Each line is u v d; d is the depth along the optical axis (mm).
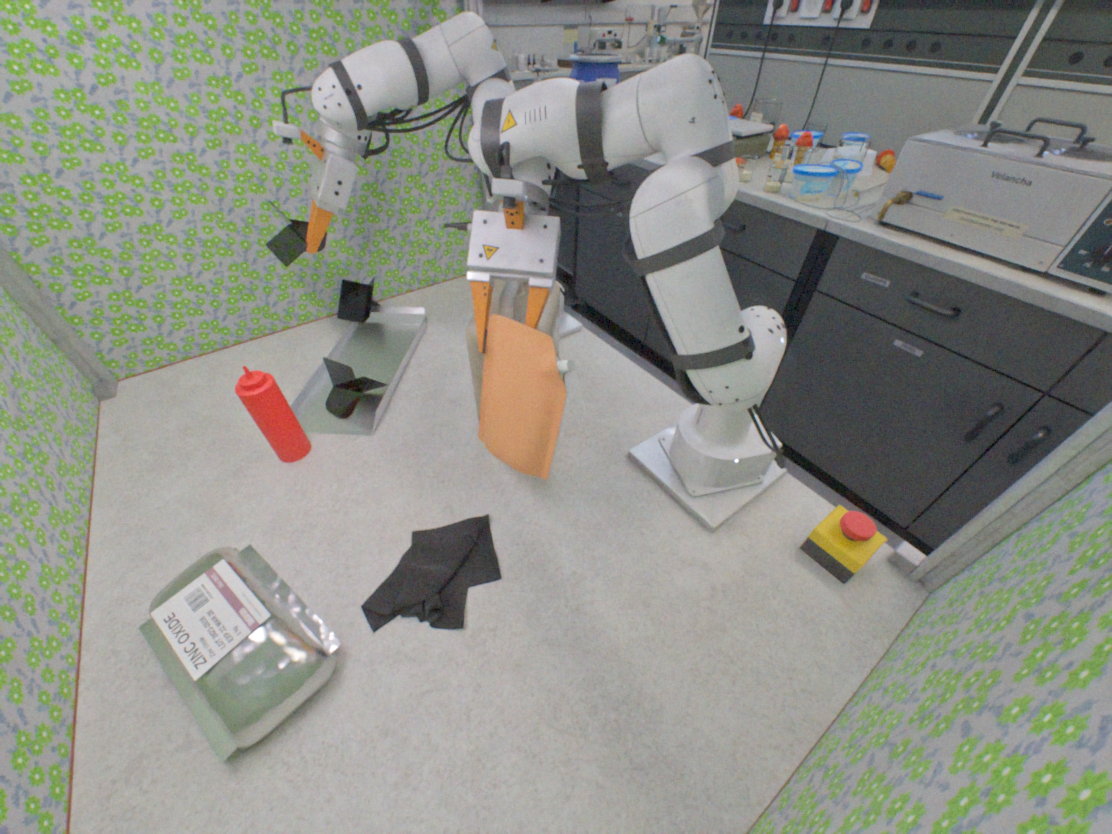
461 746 458
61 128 673
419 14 857
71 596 552
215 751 453
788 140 1859
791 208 1236
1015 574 365
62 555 570
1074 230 848
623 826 412
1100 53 1119
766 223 1346
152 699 487
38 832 379
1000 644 286
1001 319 966
